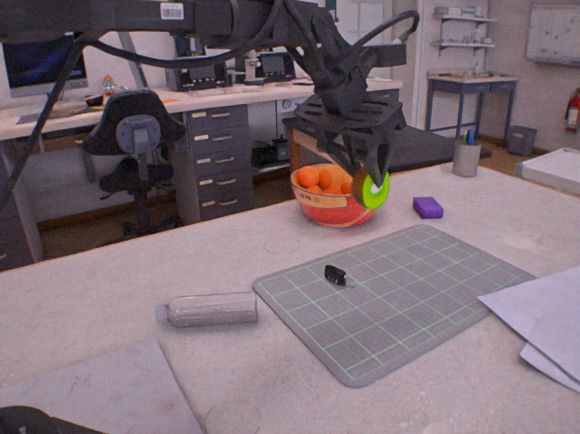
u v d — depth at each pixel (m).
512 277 0.704
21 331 0.603
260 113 3.429
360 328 0.600
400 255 0.794
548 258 0.764
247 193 2.690
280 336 0.595
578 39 3.778
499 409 0.451
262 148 3.464
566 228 0.882
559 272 0.716
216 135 2.448
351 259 0.786
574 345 0.534
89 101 2.214
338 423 0.451
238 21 0.324
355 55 0.420
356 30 4.211
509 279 0.699
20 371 0.523
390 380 0.508
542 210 0.979
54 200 2.963
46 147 1.993
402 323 0.606
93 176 2.876
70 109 2.113
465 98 4.921
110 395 0.472
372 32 0.390
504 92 4.735
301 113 0.497
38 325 0.618
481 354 0.539
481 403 0.462
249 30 0.343
